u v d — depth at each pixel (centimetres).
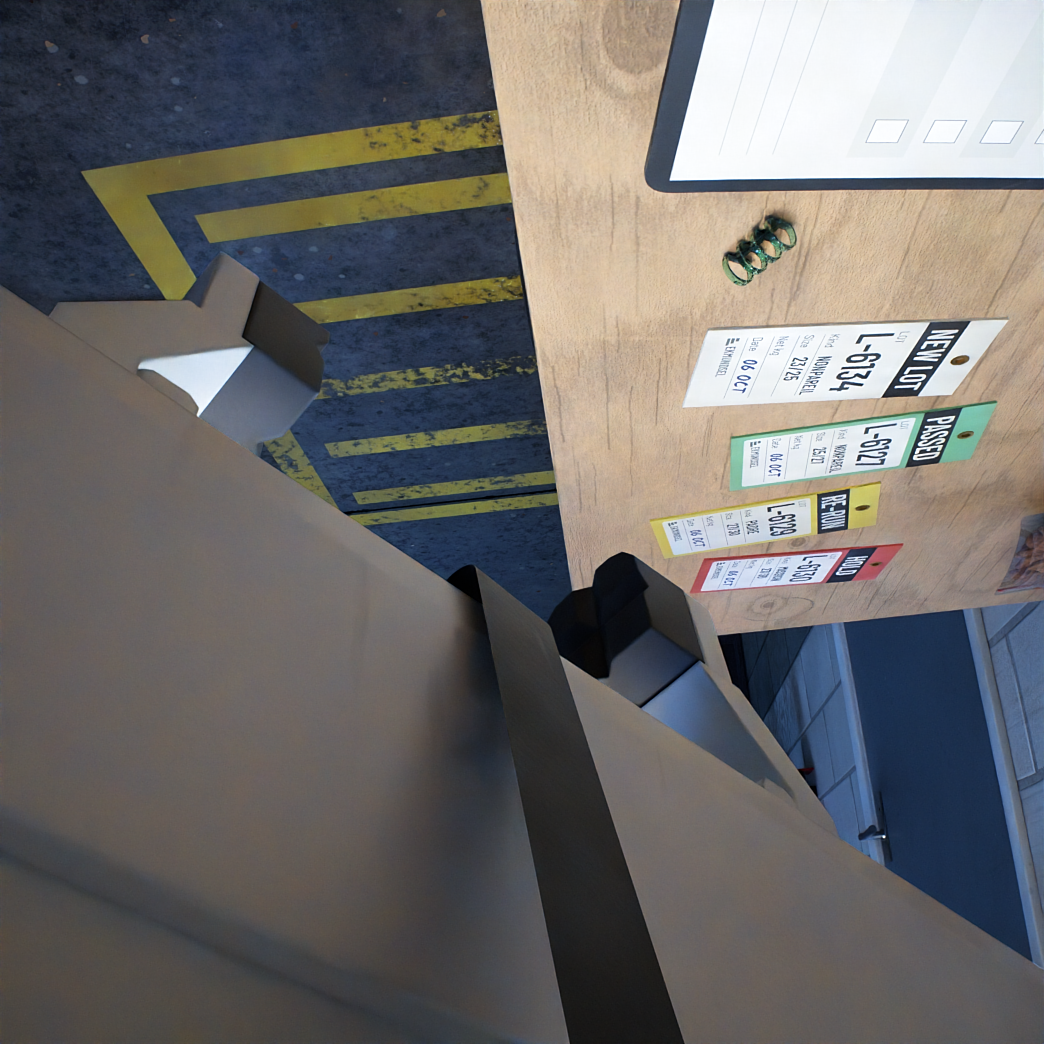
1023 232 49.7
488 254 207.4
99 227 190.2
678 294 52.7
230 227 193.6
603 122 41.5
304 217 192.8
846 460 71.5
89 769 5.0
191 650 6.0
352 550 7.8
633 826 8.0
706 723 13.3
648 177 44.1
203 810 5.4
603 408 62.9
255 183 183.6
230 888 5.2
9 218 185.5
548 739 7.0
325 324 224.8
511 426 272.6
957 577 96.7
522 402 261.8
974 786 177.3
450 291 217.4
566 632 14.6
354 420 263.6
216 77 160.9
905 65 39.0
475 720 7.5
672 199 46.1
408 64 162.0
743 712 13.3
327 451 277.5
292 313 11.9
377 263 207.2
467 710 7.5
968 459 73.1
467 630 8.2
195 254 199.9
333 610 7.2
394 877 6.0
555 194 45.3
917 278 52.7
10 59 153.2
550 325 54.5
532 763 6.4
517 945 6.3
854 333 56.8
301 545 7.4
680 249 49.4
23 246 192.8
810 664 310.2
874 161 43.9
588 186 44.9
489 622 8.0
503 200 193.0
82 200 183.2
